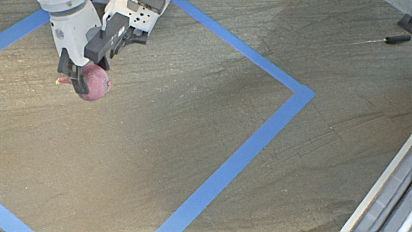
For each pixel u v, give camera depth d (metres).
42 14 1.835
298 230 1.666
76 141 1.639
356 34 2.137
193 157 1.704
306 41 2.057
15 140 1.595
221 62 1.914
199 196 1.644
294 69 1.976
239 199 1.671
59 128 1.646
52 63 1.751
